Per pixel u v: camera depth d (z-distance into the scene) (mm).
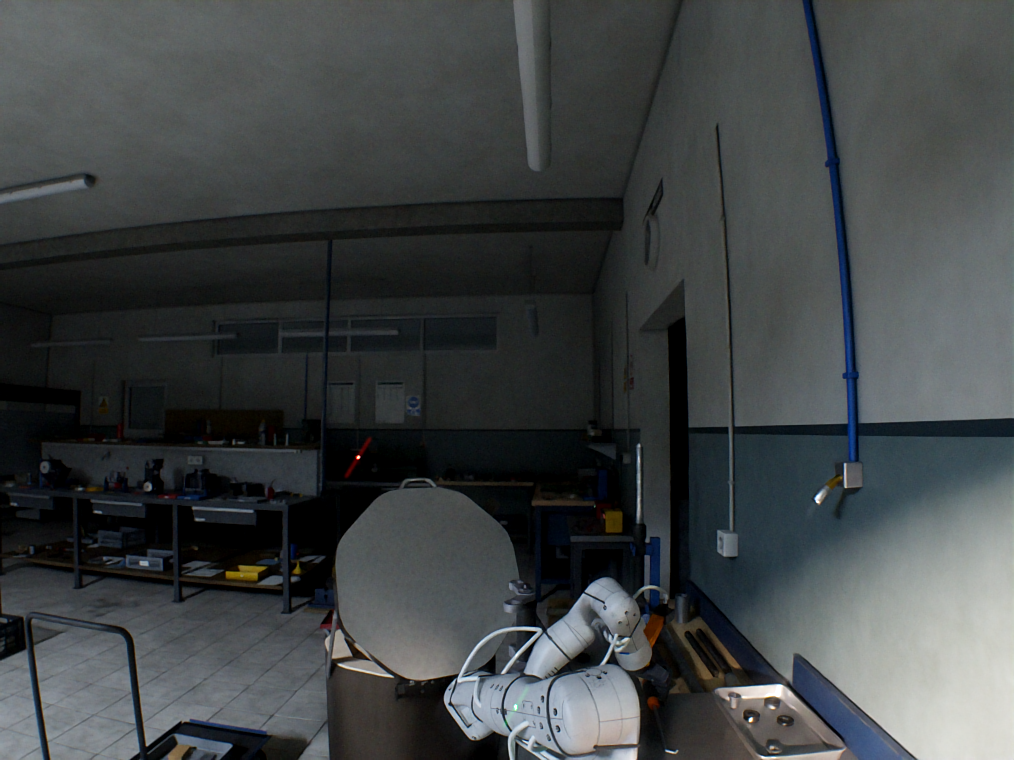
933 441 767
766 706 1073
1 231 4450
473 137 3385
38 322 7842
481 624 1636
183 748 1970
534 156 2271
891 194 856
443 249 5604
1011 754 546
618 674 601
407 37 2427
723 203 1798
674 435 7169
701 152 2033
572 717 548
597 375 6898
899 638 823
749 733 980
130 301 7501
